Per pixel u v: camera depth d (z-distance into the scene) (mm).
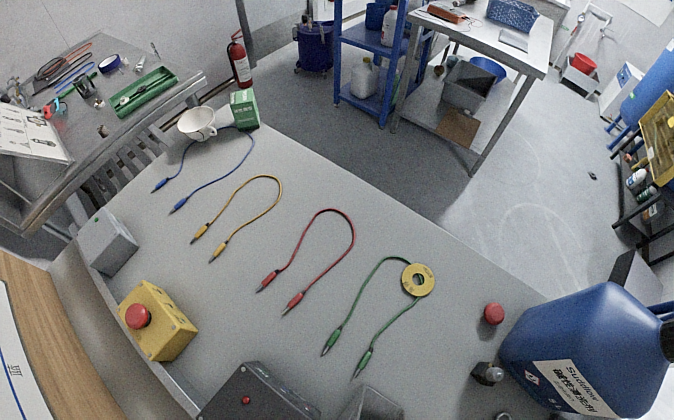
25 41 676
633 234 1358
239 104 551
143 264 441
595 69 2181
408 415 333
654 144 1145
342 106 1850
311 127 1730
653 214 1167
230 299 420
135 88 627
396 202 524
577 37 2095
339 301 425
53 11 715
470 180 1539
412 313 416
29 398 166
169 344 327
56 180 458
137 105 574
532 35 1062
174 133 1713
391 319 408
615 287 233
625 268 1077
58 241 639
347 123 1756
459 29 969
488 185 1525
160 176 549
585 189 1548
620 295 220
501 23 1092
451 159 1620
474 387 350
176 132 1717
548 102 2084
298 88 1962
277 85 1985
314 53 1847
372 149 1639
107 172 1493
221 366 363
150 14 1166
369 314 415
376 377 364
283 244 474
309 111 1816
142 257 448
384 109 1583
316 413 310
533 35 1065
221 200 518
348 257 464
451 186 1511
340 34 1365
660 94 1188
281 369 367
